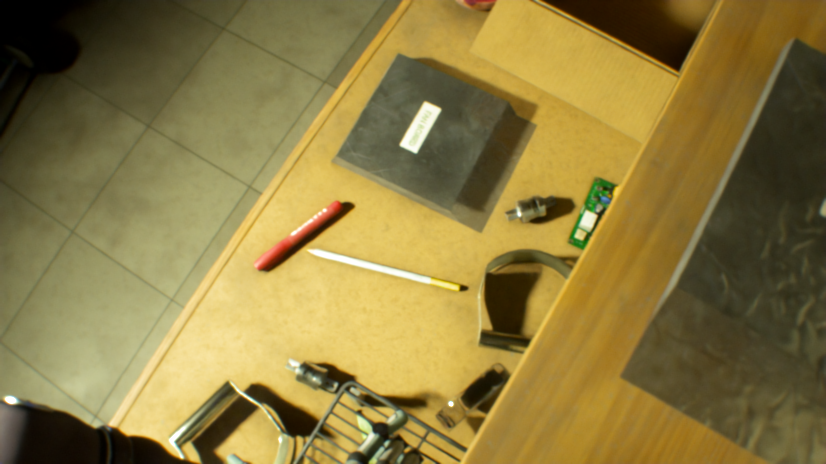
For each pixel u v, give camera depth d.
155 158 2.019
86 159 2.022
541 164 1.083
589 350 0.405
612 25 1.143
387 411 0.989
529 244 1.051
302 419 0.987
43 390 1.844
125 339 1.881
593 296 0.414
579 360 0.404
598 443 0.391
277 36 2.120
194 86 2.079
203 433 0.982
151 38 2.127
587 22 1.145
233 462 0.842
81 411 1.829
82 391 1.843
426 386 0.998
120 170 2.011
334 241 1.055
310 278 1.040
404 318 1.024
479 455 0.391
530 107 1.109
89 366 1.861
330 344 1.015
